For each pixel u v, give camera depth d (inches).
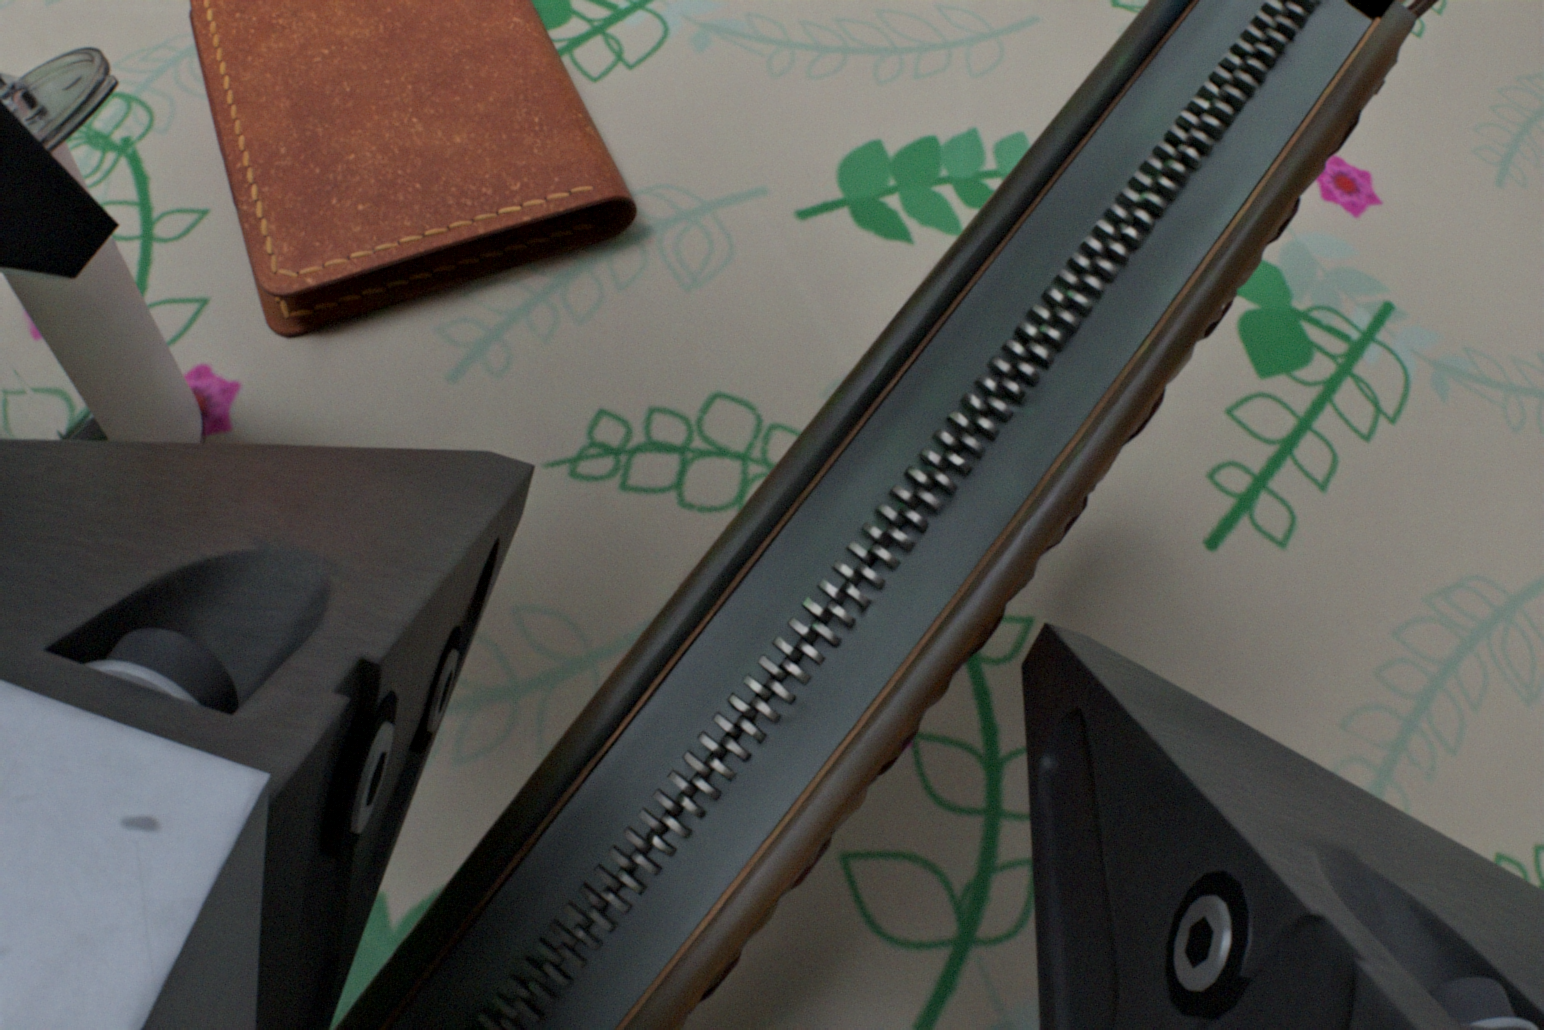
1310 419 9.94
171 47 10.52
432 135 9.60
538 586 8.43
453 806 7.64
